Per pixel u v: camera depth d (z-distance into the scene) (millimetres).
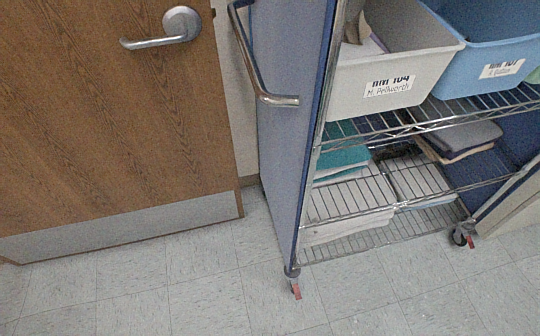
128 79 757
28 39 618
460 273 1339
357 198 1144
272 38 621
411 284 1316
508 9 674
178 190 1177
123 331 1204
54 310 1243
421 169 1357
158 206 1228
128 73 745
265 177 1272
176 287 1312
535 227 1463
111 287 1308
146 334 1201
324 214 1107
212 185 1206
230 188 1255
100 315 1238
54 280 1317
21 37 613
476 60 557
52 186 987
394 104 614
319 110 503
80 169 960
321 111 505
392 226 1477
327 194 1151
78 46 658
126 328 1212
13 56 638
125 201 1150
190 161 1059
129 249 1411
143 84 779
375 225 1233
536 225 1470
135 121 866
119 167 997
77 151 898
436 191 1291
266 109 881
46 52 648
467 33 784
